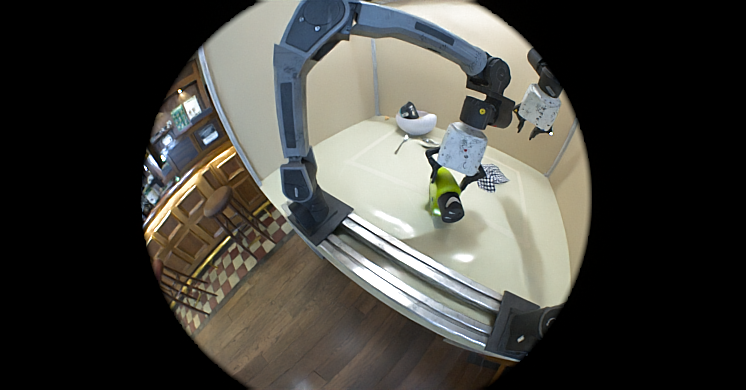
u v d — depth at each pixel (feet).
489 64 0.399
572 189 0.818
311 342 2.425
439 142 2.321
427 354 2.065
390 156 2.057
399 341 2.414
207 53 0.489
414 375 1.716
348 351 2.303
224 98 0.996
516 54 0.832
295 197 0.896
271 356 1.961
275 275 3.676
